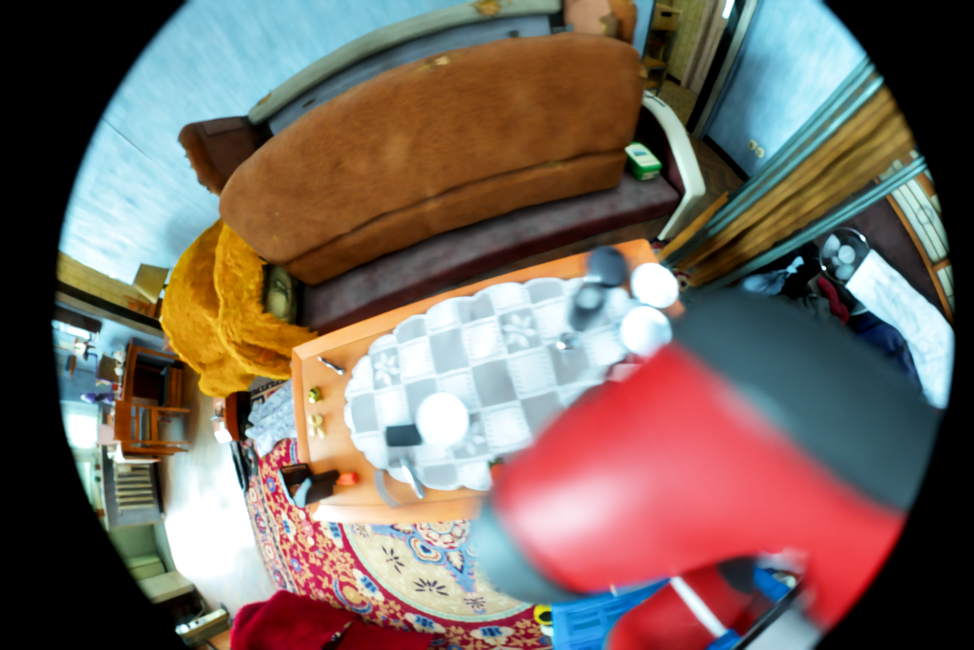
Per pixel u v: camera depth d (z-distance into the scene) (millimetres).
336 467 548
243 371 855
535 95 461
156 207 484
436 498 503
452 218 774
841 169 213
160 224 562
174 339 649
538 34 535
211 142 336
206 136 311
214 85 325
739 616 111
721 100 1061
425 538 872
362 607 727
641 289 588
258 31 273
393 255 893
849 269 455
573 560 61
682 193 845
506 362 589
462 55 361
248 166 382
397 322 658
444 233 889
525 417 541
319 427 584
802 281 808
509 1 414
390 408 583
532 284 639
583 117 532
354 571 814
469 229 883
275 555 833
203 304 626
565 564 63
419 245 890
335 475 515
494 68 392
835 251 503
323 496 483
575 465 71
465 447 537
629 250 640
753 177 852
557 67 405
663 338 66
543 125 536
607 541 53
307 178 476
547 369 568
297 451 1062
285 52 408
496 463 493
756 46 530
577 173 709
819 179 320
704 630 117
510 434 533
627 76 429
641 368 71
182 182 523
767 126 845
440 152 543
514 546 75
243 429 1039
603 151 648
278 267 771
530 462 98
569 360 568
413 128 471
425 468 527
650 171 826
